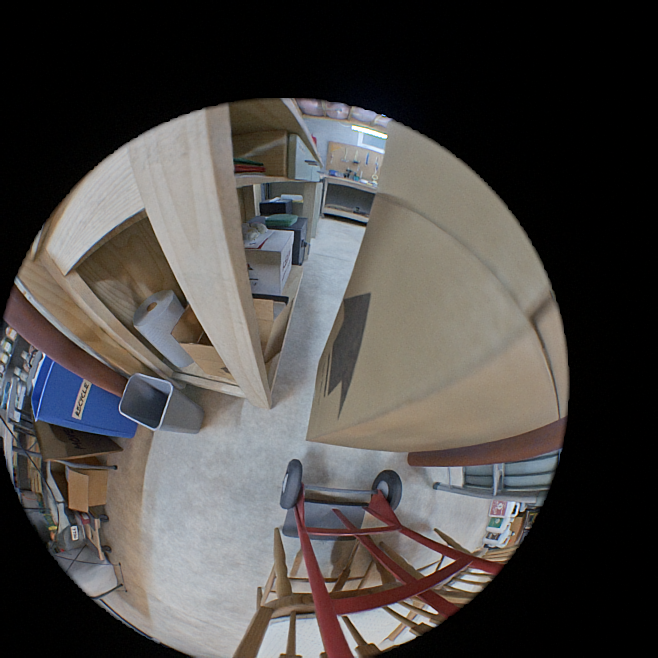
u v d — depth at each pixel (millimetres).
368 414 184
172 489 598
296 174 162
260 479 642
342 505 543
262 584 414
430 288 85
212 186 60
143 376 482
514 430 94
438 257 67
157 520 519
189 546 483
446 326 72
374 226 185
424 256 84
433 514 504
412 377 111
